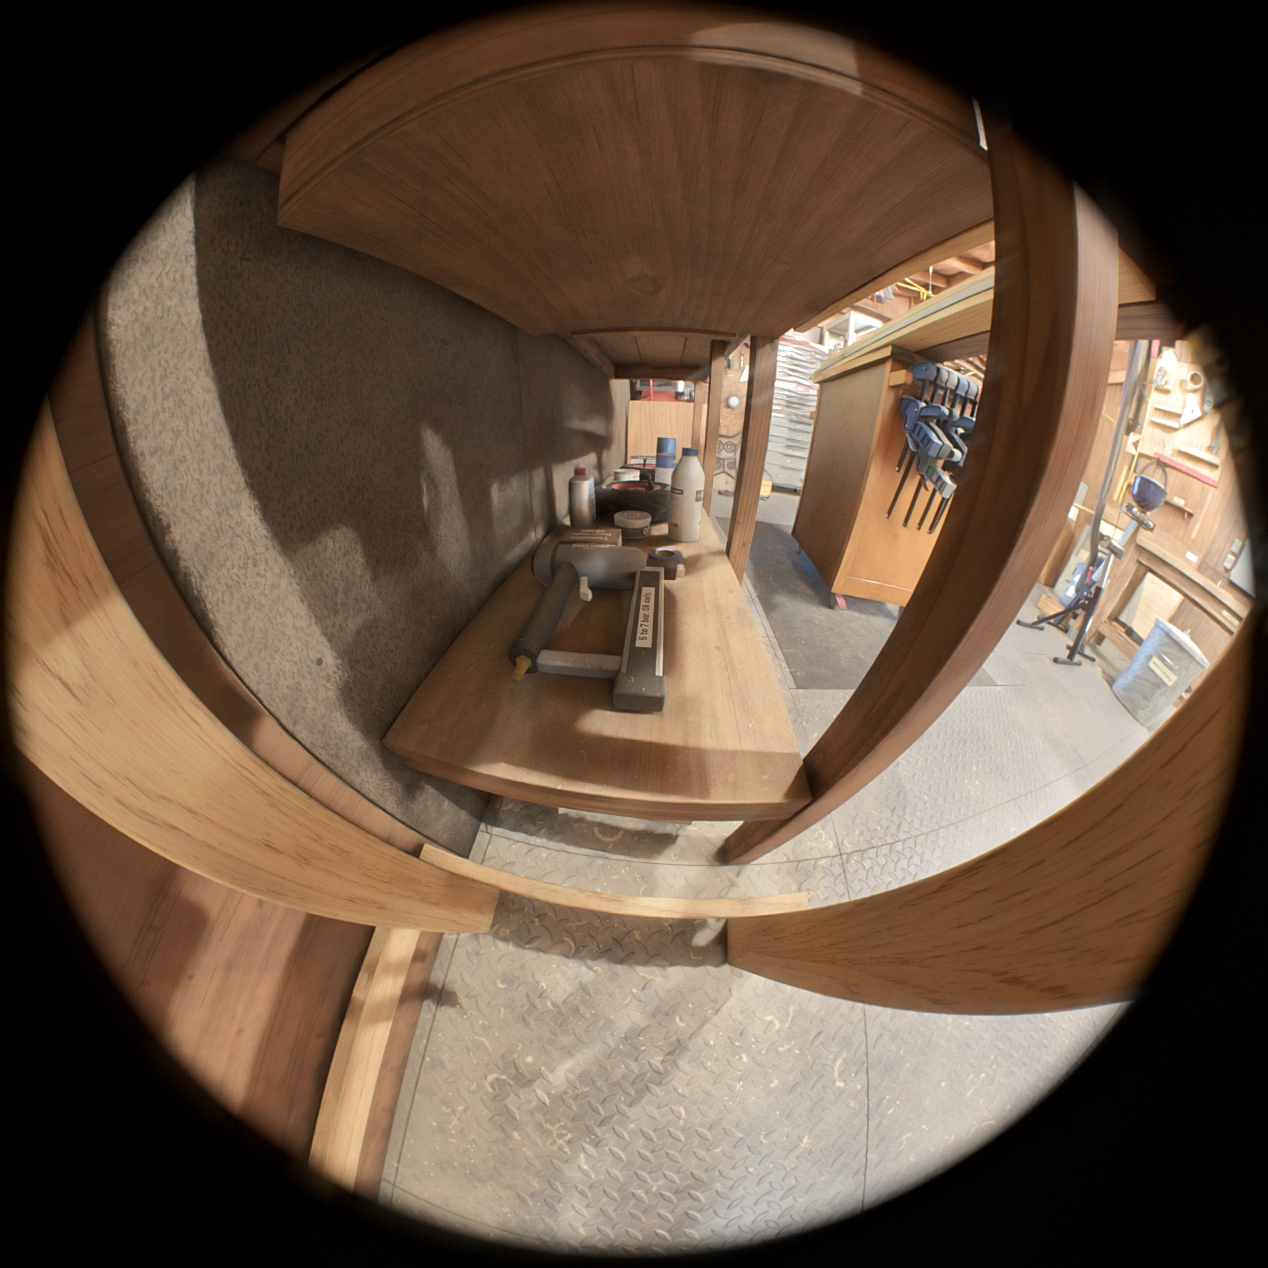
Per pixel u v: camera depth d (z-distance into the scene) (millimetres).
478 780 236
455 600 358
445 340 228
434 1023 148
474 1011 177
